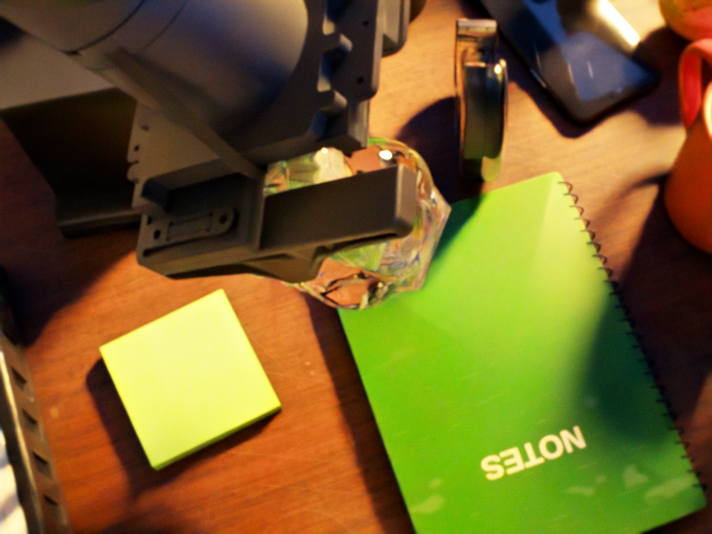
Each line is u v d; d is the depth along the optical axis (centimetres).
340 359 54.5
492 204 56.4
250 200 30.8
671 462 50.1
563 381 52.1
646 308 54.7
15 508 51.3
